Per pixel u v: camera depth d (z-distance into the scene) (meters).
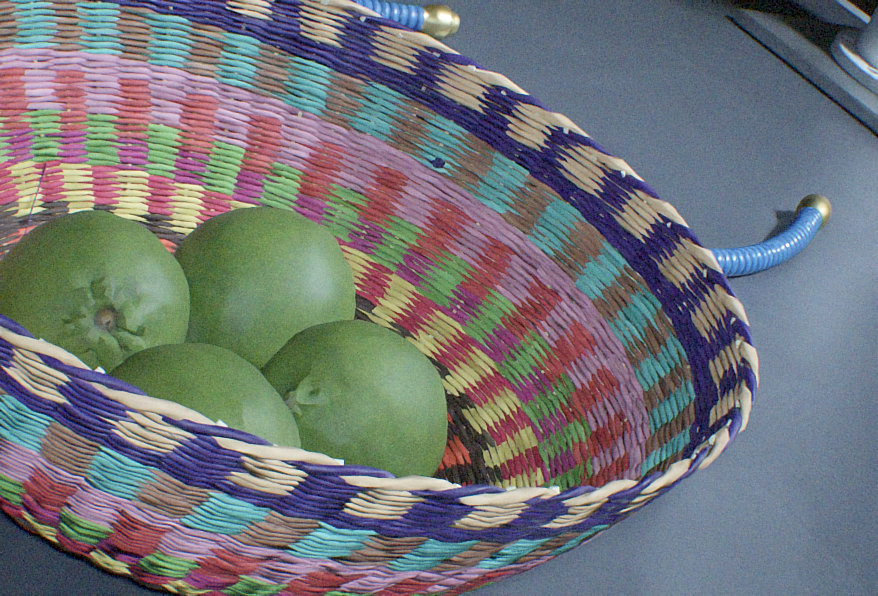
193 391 0.527
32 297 0.561
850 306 0.942
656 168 0.994
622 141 1.007
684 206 0.964
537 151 0.685
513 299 0.671
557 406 0.637
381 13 0.995
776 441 0.785
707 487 0.729
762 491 0.743
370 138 0.698
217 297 0.610
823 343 0.889
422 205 0.694
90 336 0.558
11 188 0.648
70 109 0.666
